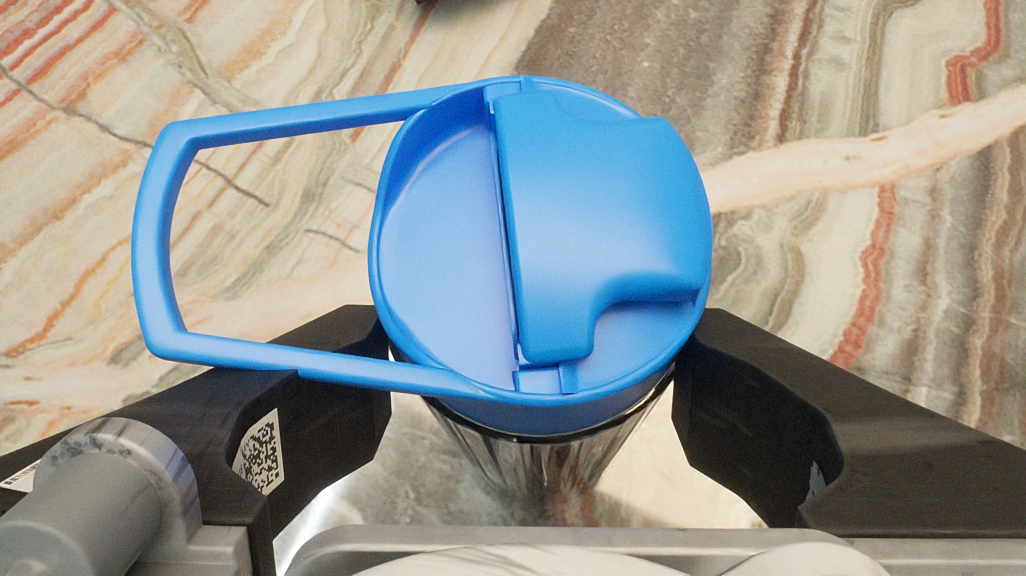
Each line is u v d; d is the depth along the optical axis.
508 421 0.144
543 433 0.154
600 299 0.128
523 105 0.143
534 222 0.131
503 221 0.141
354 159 0.391
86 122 0.408
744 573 0.056
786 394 0.115
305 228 0.378
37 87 0.418
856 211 0.367
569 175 0.134
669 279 0.129
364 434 0.140
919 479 0.088
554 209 0.132
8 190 0.395
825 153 0.379
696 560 0.058
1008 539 0.078
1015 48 0.396
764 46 0.404
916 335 0.343
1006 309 0.346
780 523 0.118
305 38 0.420
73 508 0.066
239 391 0.113
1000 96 0.386
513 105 0.143
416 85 0.405
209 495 0.086
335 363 0.124
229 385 0.116
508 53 0.410
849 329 0.346
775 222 0.367
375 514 0.327
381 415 0.150
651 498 0.324
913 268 0.355
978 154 0.375
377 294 0.146
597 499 0.325
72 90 0.416
